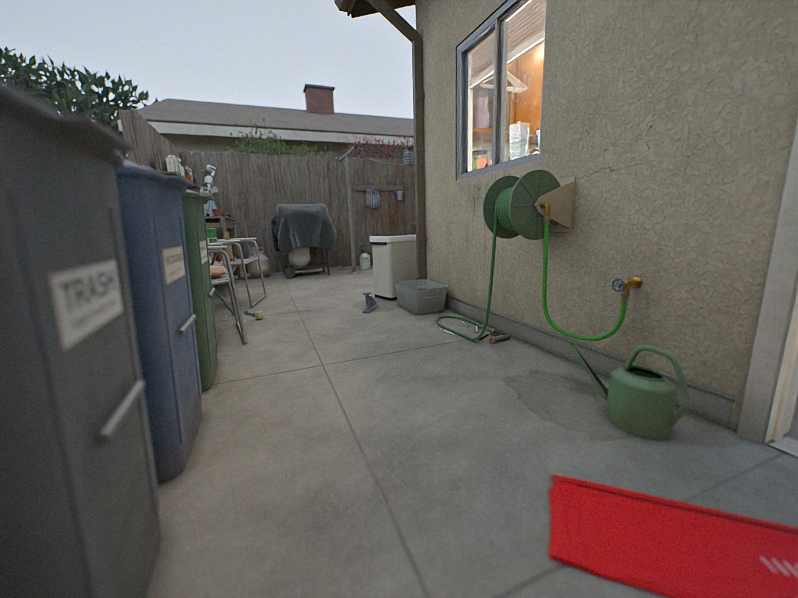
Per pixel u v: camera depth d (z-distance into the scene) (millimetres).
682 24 1160
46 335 413
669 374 1318
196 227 1454
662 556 722
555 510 847
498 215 1716
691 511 832
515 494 914
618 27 1355
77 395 482
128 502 632
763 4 977
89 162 575
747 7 1008
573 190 1621
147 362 914
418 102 2892
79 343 498
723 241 1120
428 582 698
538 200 1564
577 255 1646
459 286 2686
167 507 911
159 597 687
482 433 1180
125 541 606
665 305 1305
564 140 1644
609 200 1467
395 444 1138
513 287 2099
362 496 925
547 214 1538
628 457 1038
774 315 1017
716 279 1148
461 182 2503
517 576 704
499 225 1775
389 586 693
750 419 1094
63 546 435
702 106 1133
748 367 1095
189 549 789
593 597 660
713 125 1111
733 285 1108
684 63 1166
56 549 428
